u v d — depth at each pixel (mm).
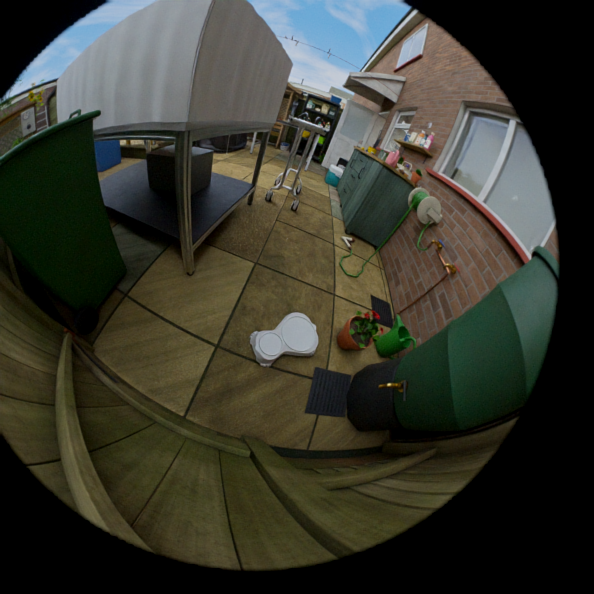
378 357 881
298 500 91
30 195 172
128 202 977
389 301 1240
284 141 4317
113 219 1154
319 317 1008
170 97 308
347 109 2529
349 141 3097
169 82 267
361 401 589
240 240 1291
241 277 1079
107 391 293
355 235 1794
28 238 211
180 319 822
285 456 482
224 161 2429
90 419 124
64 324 576
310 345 803
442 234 795
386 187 1224
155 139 445
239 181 1454
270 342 779
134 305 793
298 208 1839
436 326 669
